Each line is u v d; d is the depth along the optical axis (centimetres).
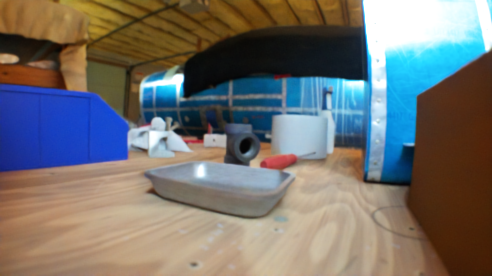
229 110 172.4
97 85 488.2
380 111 27.4
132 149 55.3
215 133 192.3
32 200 15.3
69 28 98.0
